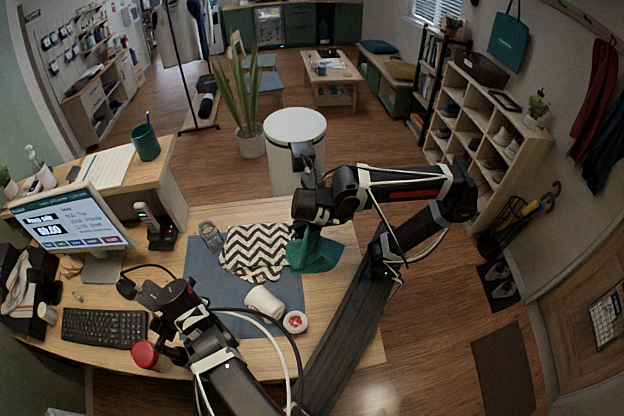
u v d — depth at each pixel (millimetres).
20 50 611
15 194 714
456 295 1498
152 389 1146
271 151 1476
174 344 682
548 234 1181
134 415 1010
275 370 650
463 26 1495
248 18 3571
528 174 1247
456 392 1105
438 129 1975
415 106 2528
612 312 582
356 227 1855
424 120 2186
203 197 2053
